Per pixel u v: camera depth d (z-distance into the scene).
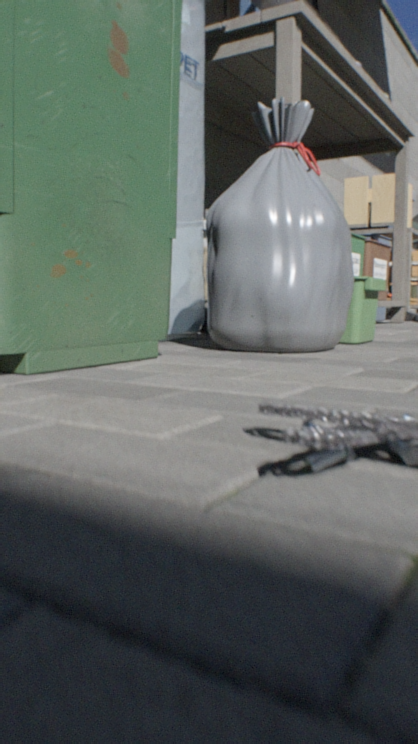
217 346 1.124
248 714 0.132
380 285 1.313
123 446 0.378
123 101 0.832
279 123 1.105
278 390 0.620
